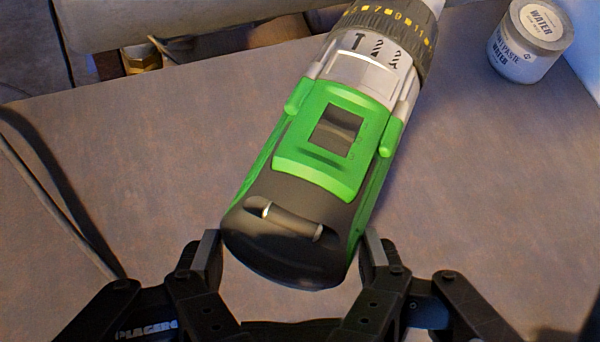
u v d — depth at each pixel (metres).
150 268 0.333
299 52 0.495
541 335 0.396
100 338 0.121
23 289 0.298
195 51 1.207
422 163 0.464
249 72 0.463
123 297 0.140
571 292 0.428
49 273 0.308
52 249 0.317
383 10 0.260
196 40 1.227
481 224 0.445
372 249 0.195
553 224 0.467
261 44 1.286
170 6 0.582
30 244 0.315
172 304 0.143
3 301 0.292
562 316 0.412
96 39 0.558
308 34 1.355
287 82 0.470
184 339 0.133
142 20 0.575
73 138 0.368
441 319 0.170
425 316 0.171
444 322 0.170
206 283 0.165
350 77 0.225
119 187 0.359
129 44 0.594
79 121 0.378
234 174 0.399
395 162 0.456
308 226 0.180
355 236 0.200
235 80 0.452
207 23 0.640
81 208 0.340
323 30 1.348
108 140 0.378
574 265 0.446
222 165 0.400
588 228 0.476
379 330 0.133
